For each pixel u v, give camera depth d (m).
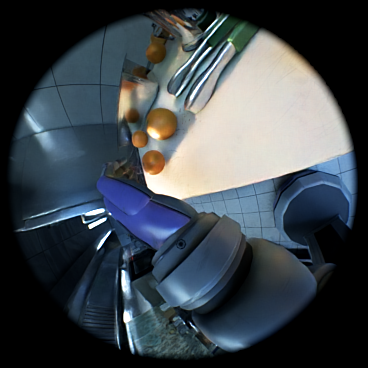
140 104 0.168
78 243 1.124
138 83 0.110
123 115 0.176
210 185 0.118
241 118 0.064
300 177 0.290
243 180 0.081
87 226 1.881
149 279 0.827
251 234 0.769
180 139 0.143
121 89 0.104
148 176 0.328
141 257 1.281
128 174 0.145
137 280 0.739
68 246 0.774
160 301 0.736
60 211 0.215
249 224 0.785
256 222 0.718
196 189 0.141
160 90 0.150
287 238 0.331
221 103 0.073
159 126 0.114
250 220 0.772
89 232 1.859
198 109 0.089
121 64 0.162
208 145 0.105
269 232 0.601
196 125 0.110
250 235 0.779
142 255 1.348
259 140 0.059
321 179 0.157
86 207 0.316
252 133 0.062
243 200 0.816
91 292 0.476
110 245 2.545
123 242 3.529
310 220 0.209
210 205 1.202
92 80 0.157
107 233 2.307
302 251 0.286
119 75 0.211
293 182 0.334
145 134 0.237
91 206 0.334
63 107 0.160
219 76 0.058
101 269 1.152
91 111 0.310
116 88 0.273
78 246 1.074
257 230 0.710
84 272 0.479
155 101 0.178
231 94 0.061
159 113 0.105
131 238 3.673
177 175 0.174
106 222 4.044
